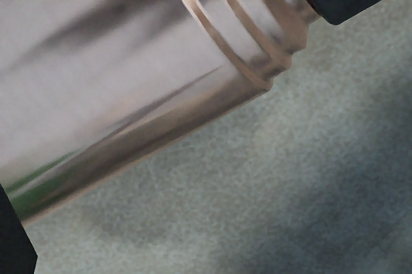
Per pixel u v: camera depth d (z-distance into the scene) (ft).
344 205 0.934
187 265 0.968
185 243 0.953
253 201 0.928
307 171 0.911
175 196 0.921
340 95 0.866
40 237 0.942
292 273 0.979
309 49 0.840
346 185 0.921
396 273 0.984
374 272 0.982
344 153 0.901
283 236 0.952
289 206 0.932
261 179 0.914
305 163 0.906
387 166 0.911
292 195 0.925
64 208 0.924
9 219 0.320
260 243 0.956
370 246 0.963
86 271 0.968
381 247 0.964
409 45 0.841
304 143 0.893
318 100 0.868
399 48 0.843
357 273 0.982
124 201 0.922
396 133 0.891
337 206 0.934
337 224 0.947
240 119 0.876
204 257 0.963
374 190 0.926
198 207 0.929
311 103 0.870
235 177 0.911
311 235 0.953
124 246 0.952
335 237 0.955
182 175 0.908
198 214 0.934
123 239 0.947
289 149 0.896
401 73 0.856
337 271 0.980
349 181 0.919
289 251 0.963
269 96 0.864
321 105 0.871
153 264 0.966
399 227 0.951
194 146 0.891
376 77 0.858
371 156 0.904
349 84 0.861
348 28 0.830
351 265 0.976
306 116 0.877
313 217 0.941
